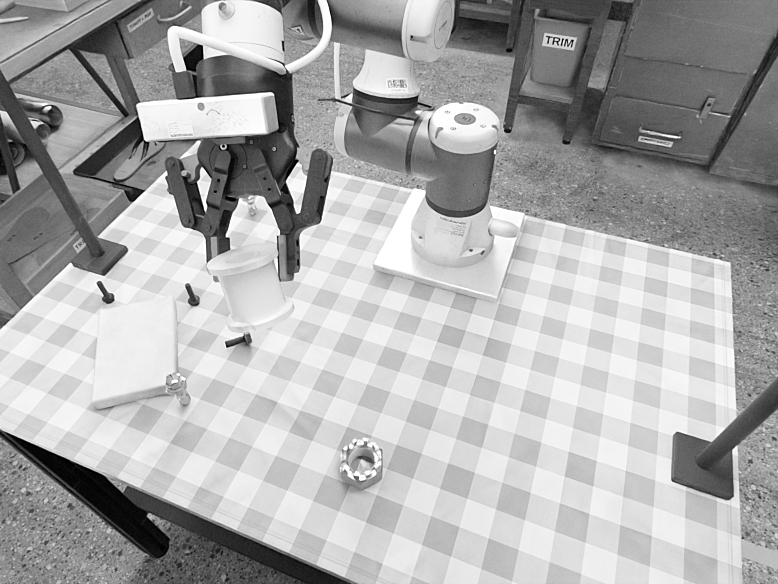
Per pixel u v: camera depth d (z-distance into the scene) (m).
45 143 2.031
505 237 0.781
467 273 0.785
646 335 0.725
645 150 2.100
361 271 0.812
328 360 0.709
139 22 1.354
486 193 0.736
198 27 3.080
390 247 0.824
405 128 0.700
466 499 0.588
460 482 0.600
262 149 0.426
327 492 0.596
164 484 0.606
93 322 0.759
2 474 1.376
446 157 0.678
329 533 0.568
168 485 0.605
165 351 0.700
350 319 0.753
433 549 0.555
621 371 0.689
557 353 0.709
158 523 1.289
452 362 0.703
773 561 1.206
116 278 0.813
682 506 0.578
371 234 0.865
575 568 0.541
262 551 1.023
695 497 0.584
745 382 1.505
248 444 0.635
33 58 1.089
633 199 2.024
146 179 1.801
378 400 0.669
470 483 0.599
